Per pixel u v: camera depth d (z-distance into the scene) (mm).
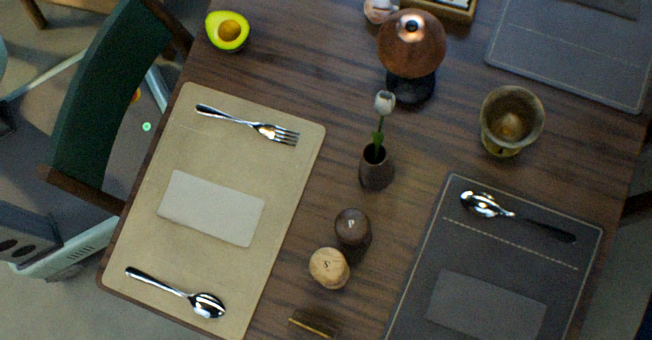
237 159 1290
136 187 1343
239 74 1323
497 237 1136
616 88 1116
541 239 1114
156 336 2058
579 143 1125
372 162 1212
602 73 1127
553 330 1084
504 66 1179
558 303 1089
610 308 1714
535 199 1133
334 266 1084
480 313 1118
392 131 1223
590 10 1149
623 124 1108
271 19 1324
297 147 1262
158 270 1297
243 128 1297
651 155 1743
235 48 1298
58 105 1982
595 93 1125
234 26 1290
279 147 1272
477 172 1168
